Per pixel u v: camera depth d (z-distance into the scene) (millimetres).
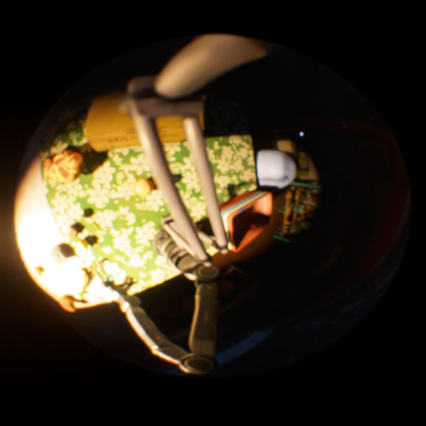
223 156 719
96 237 374
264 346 6094
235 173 824
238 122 716
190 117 85
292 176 970
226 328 3000
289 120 1797
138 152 422
